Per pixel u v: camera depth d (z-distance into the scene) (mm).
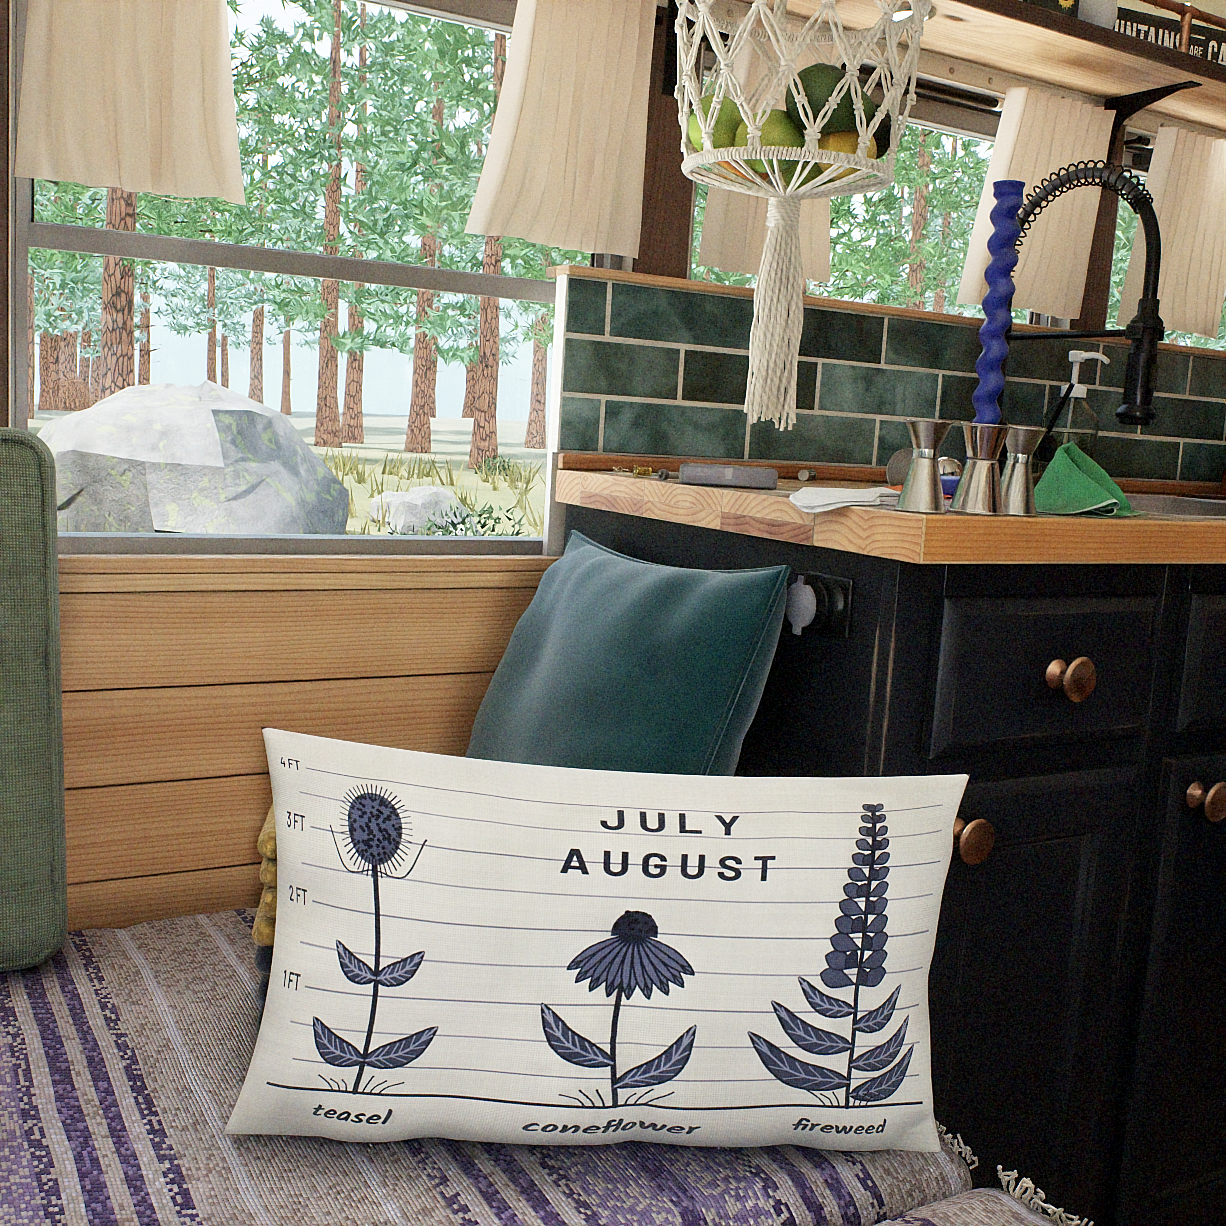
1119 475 2085
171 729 1316
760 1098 892
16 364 1296
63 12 1208
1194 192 2020
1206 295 2078
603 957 869
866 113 1272
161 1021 1066
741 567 1280
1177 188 1980
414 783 882
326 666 1388
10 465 1124
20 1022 1049
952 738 1120
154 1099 950
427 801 873
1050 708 1177
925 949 929
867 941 898
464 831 862
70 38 1218
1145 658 1233
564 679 1242
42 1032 1035
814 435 1767
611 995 872
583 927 862
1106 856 1248
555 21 1452
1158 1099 1352
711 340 1662
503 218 1478
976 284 1843
